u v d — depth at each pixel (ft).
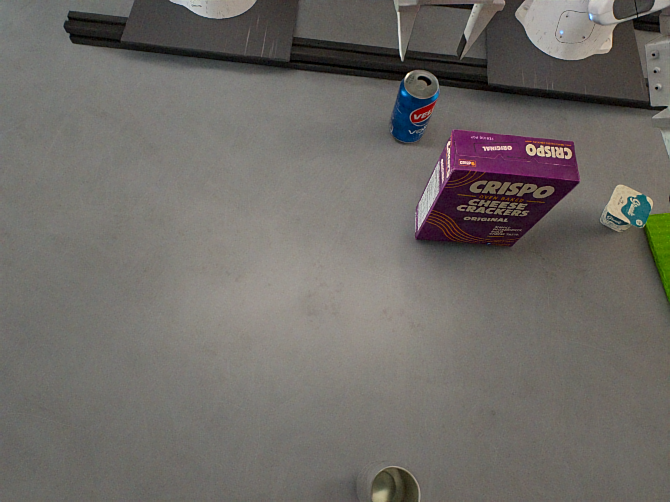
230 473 2.110
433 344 2.391
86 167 2.631
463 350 2.389
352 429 2.214
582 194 2.786
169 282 2.418
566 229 2.691
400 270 2.528
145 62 2.930
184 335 2.323
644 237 2.706
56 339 2.275
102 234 2.490
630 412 2.330
